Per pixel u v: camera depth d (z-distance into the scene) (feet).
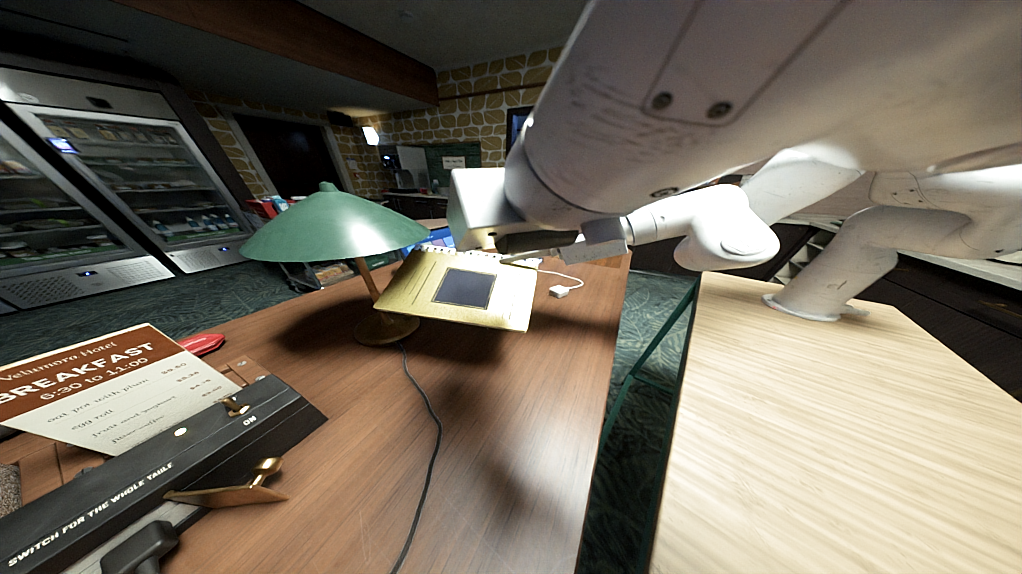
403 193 11.683
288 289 7.216
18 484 0.761
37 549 0.542
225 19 4.872
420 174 11.813
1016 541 0.675
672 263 7.812
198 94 8.552
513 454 0.951
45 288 5.946
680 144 0.183
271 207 4.998
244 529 0.745
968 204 1.053
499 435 1.019
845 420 1.004
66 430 0.717
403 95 8.621
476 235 0.491
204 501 0.712
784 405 1.066
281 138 11.603
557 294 2.109
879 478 0.812
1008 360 2.519
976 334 2.792
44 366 0.653
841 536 0.681
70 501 0.621
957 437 0.943
